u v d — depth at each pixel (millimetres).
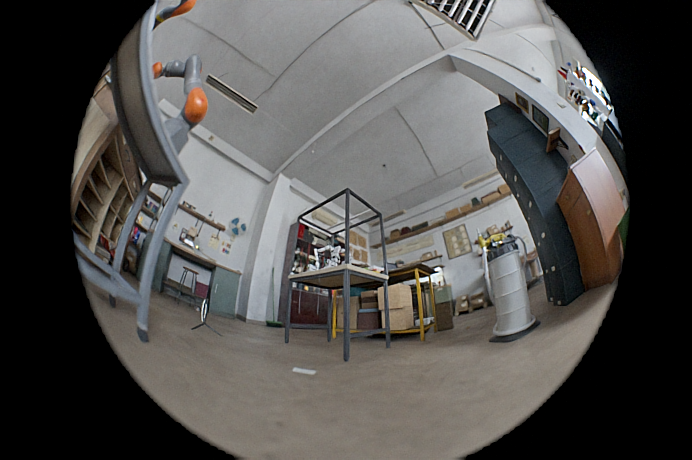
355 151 4015
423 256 4722
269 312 2757
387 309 1454
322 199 5287
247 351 722
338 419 205
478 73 1448
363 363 807
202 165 2980
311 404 282
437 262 4528
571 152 484
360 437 118
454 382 320
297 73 2488
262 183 4271
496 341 550
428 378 434
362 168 4454
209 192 2985
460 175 4542
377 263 5904
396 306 1583
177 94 2117
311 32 1872
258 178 4217
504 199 3799
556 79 1181
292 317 2768
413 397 300
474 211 4341
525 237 2944
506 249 781
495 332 612
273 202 3606
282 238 3793
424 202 5638
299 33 1861
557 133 573
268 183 4330
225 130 3273
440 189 5081
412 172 4535
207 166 3086
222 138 3439
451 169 4373
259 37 1776
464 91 2566
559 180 630
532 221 906
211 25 1195
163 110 2044
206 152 3132
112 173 287
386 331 1332
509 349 363
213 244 2708
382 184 4941
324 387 436
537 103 694
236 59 2012
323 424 173
